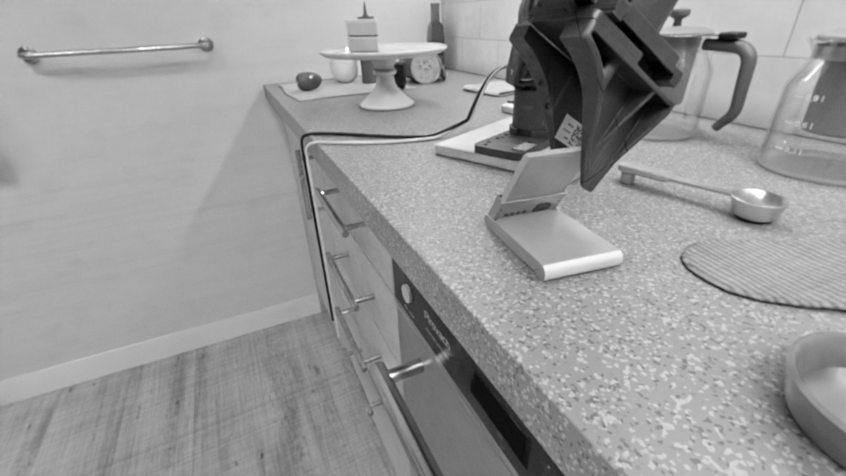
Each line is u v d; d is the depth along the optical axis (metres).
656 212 0.388
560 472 0.258
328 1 1.238
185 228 1.343
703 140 0.585
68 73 1.061
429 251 0.340
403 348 0.555
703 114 0.696
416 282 0.358
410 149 0.598
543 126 0.533
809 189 0.422
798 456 0.177
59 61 1.044
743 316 0.256
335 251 0.983
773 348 0.232
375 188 0.468
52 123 1.090
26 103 1.052
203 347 1.536
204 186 1.313
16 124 1.061
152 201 1.269
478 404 0.354
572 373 0.221
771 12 0.581
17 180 1.110
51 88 1.060
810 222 0.360
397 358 0.660
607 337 0.244
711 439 0.185
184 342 1.502
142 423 1.253
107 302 1.339
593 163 0.304
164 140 1.213
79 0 1.012
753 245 0.321
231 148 1.298
